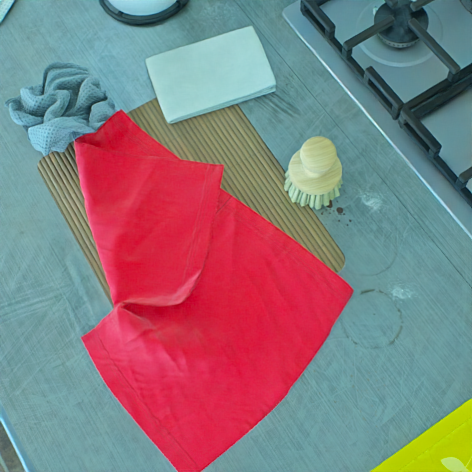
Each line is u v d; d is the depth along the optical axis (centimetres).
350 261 92.1
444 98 97.9
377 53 102.8
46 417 87.1
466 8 105.2
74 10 110.4
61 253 95.1
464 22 104.3
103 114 99.0
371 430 84.1
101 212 94.8
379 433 83.9
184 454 84.2
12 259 95.3
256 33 106.6
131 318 87.4
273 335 88.8
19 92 105.3
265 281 91.1
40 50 107.9
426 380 85.8
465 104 99.1
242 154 98.5
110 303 91.5
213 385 86.9
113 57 106.6
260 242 93.1
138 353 87.3
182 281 91.4
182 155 99.0
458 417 83.5
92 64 106.4
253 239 93.4
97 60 106.6
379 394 85.6
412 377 86.1
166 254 93.1
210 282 91.5
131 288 91.3
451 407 84.5
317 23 104.0
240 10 108.4
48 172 99.3
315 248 92.6
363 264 91.9
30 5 111.3
